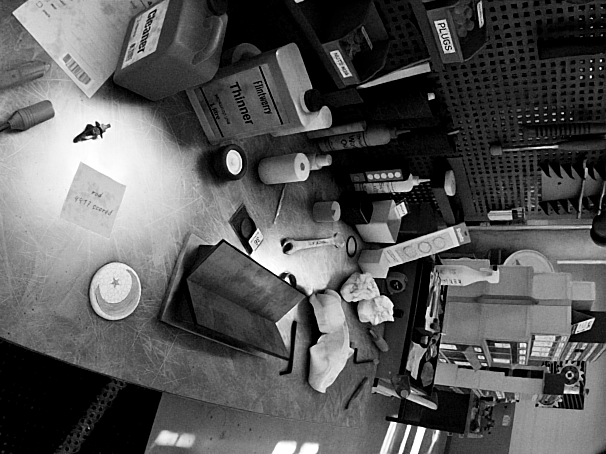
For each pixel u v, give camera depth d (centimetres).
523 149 84.6
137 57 42.3
